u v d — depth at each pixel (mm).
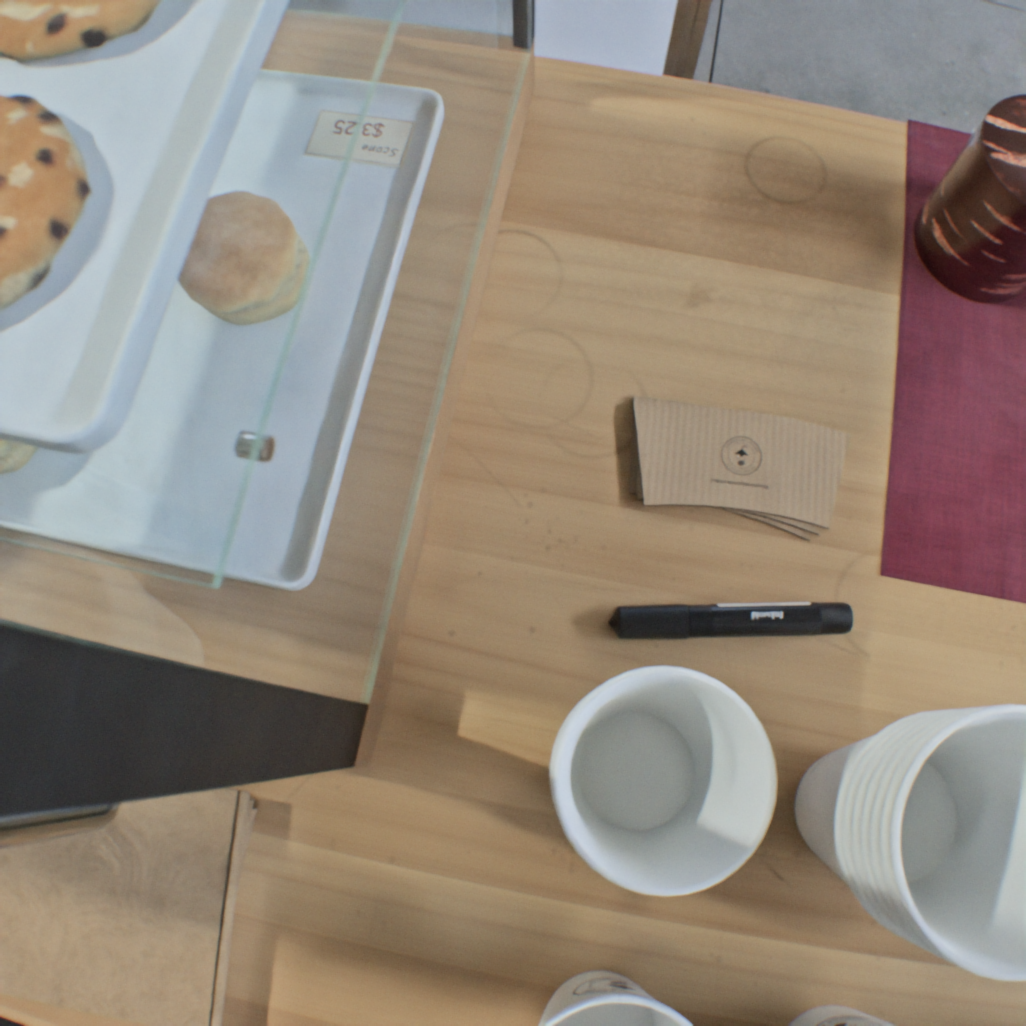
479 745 436
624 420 481
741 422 471
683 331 496
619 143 531
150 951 388
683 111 538
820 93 1635
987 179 423
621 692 339
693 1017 400
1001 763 327
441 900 416
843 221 516
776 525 462
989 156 419
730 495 460
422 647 449
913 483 470
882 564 458
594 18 1398
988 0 1714
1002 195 419
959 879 342
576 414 482
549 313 499
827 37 1675
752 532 464
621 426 480
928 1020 397
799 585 456
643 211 517
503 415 482
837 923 411
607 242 512
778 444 468
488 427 481
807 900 414
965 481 470
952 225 465
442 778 431
